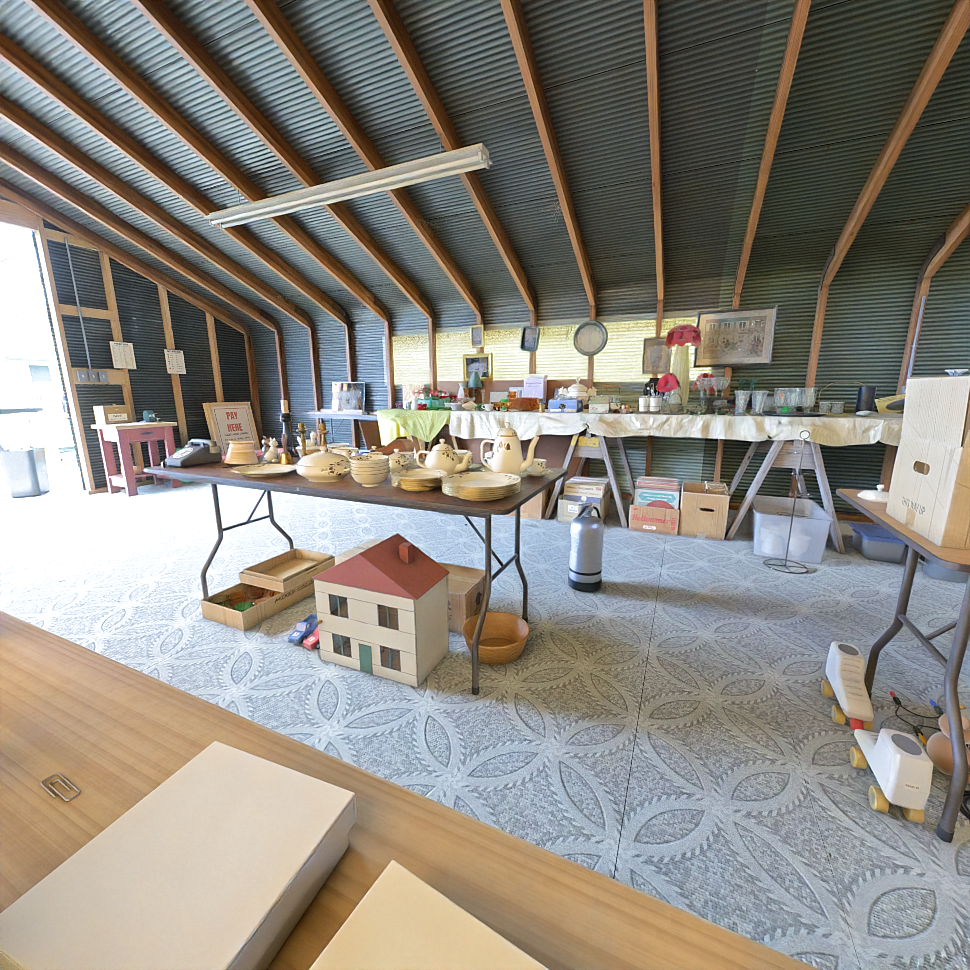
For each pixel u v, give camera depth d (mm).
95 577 2617
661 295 3891
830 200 2883
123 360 4882
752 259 3511
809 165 2670
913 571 1335
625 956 180
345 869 213
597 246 3636
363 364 5556
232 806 213
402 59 2302
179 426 5551
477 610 2083
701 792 1205
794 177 2766
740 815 1140
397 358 5326
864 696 1414
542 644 1909
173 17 2370
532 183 3114
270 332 6092
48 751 284
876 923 908
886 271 3342
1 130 3384
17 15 2510
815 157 2619
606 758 1318
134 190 3807
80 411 4653
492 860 217
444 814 241
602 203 3192
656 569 2701
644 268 3813
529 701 1560
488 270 4176
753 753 1333
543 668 1745
